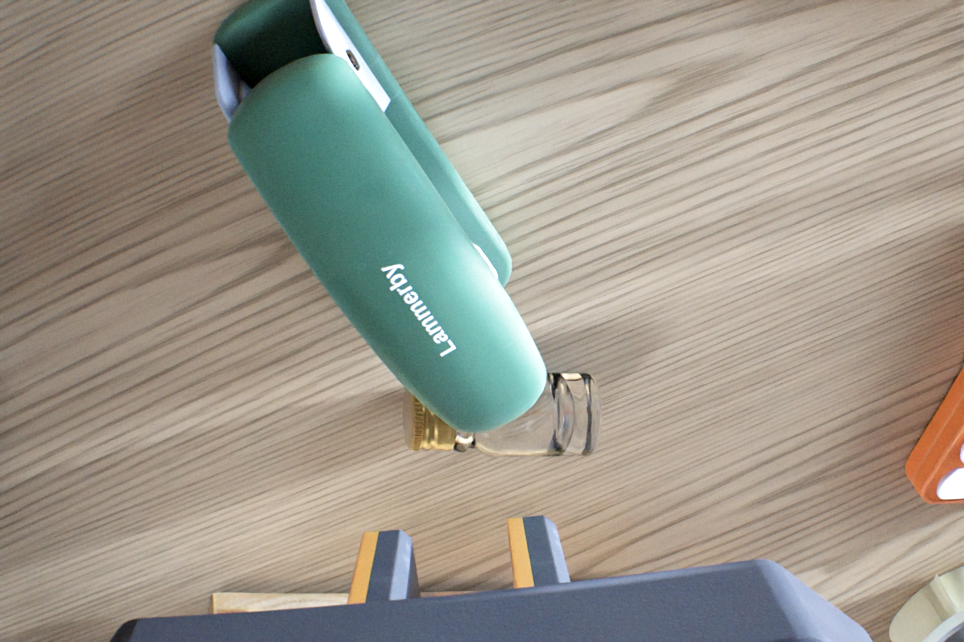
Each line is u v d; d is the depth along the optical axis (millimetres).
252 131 195
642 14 258
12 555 286
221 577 322
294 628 144
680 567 401
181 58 222
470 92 255
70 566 297
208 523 307
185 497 298
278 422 294
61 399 262
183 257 252
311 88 195
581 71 262
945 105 310
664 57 268
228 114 202
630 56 265
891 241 336
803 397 366
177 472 291
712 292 323
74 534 290
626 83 269
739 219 309
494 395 244
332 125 199
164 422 279
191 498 299
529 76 258
